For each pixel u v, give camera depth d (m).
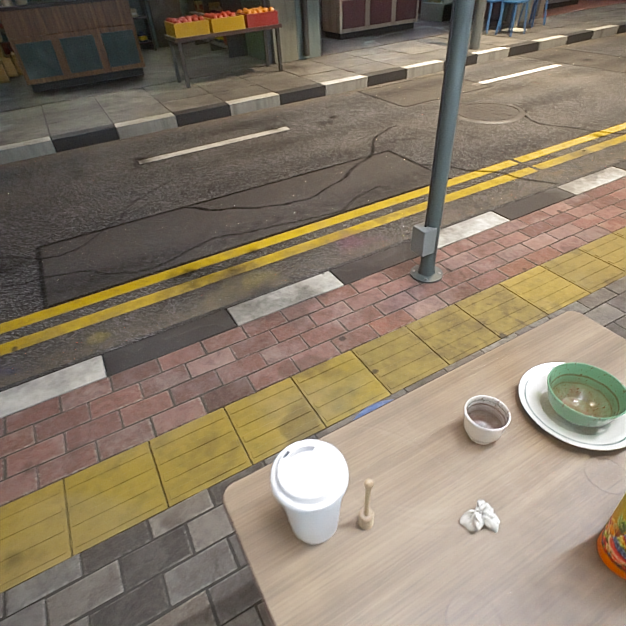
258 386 1.794
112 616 1.191
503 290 2.189
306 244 2.635
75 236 2.884
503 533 0.586
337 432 0.723
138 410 1.737
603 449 0.650
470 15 1.570
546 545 0.571
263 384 1.801
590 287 2.161
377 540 0.588
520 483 0.638
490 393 0.766
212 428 1.651
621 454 0.664
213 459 1.549
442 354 1.876
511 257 2.404
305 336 2.012
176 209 3.106
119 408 1.752
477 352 1.870
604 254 2.371
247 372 1.859
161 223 2.954
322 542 0.589
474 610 0.521
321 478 0.515
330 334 2.013
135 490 1.471
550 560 0.557
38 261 2.664
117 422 1.696
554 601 0.523
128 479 1.504
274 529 0.607
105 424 1.691
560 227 2.615
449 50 1.642
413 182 3.217
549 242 2.498
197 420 1.684
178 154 3.990
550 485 0.633
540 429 0.705
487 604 0.525
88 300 2.325
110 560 1.304
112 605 1.212
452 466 0.665
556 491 0.626
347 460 0.683
